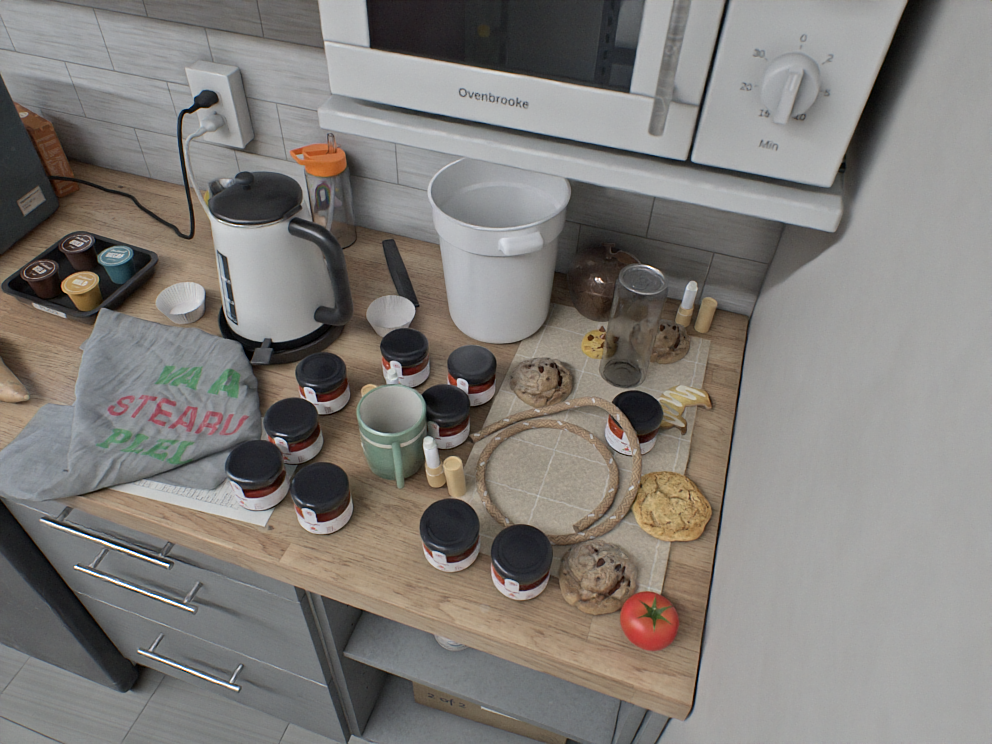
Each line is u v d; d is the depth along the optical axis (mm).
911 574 310
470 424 974
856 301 521
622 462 931
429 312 1125
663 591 815
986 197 336
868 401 432
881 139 576
